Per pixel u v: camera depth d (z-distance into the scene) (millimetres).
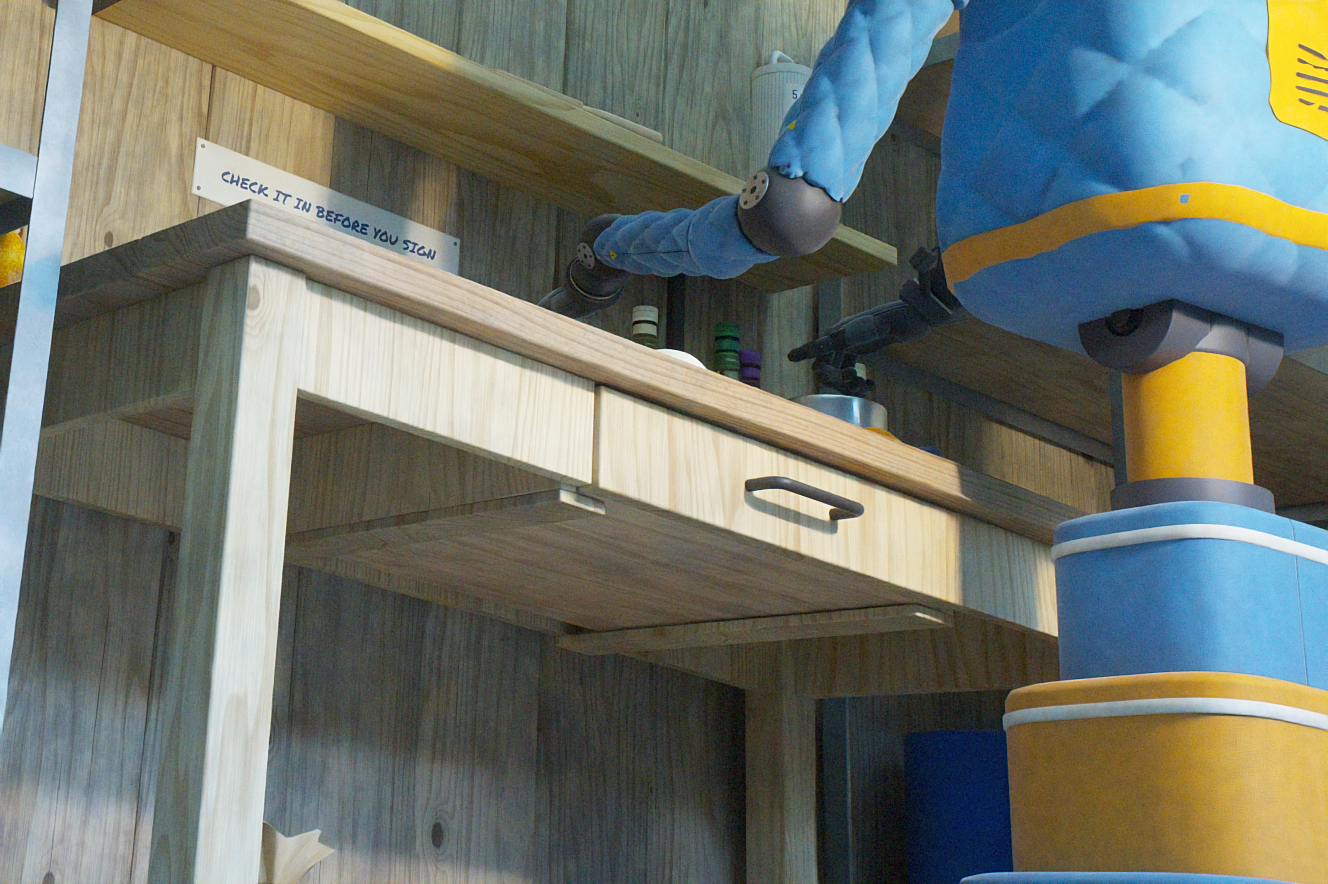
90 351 2001
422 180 2799
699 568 2254
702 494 2084
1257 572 1976
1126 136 2017
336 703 2532
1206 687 1902
